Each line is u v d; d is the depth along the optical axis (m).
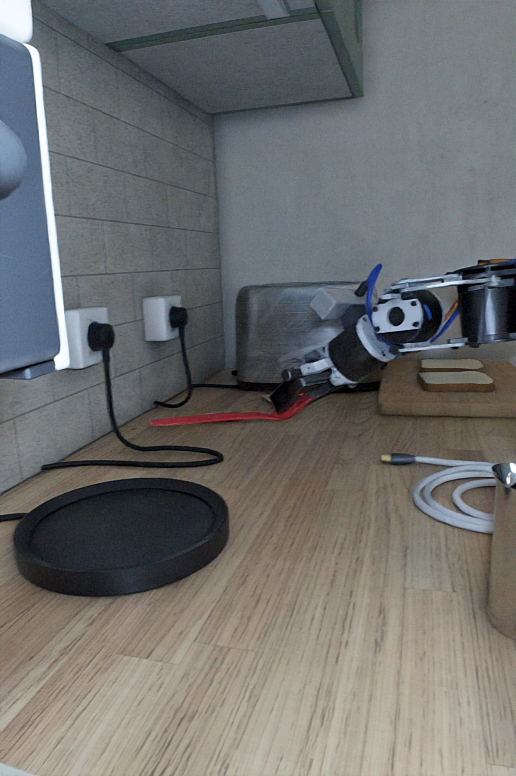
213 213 1.202
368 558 0.437
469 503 0.525
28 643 0.349
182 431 0.803
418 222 1.122
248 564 0.437
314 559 0.440
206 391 1.055
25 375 0.147
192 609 0.381
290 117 1.147
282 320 0.991
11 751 0.266
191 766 0.256
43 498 0.582
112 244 0.807
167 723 0.282
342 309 0.606
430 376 0.932
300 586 0.403
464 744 0.259
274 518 0.515
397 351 0.578
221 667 0.323
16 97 0.130
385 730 0.271
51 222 0.153
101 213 0.777
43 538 0.458
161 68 0.884
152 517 0.491
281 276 1.223
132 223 0.863
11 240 0.131
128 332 0.858
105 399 0.798
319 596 0.390
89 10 0.665
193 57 0.844
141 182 0.887
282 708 0.289
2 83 0.126
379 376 1.006
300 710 0.287
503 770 0.243
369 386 0.992
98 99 0.759
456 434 0.733
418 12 1.039
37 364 0.150
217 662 0.327
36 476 0.647
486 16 1.009
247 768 0.253
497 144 1.051
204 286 1.160
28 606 0.390
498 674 0.304
